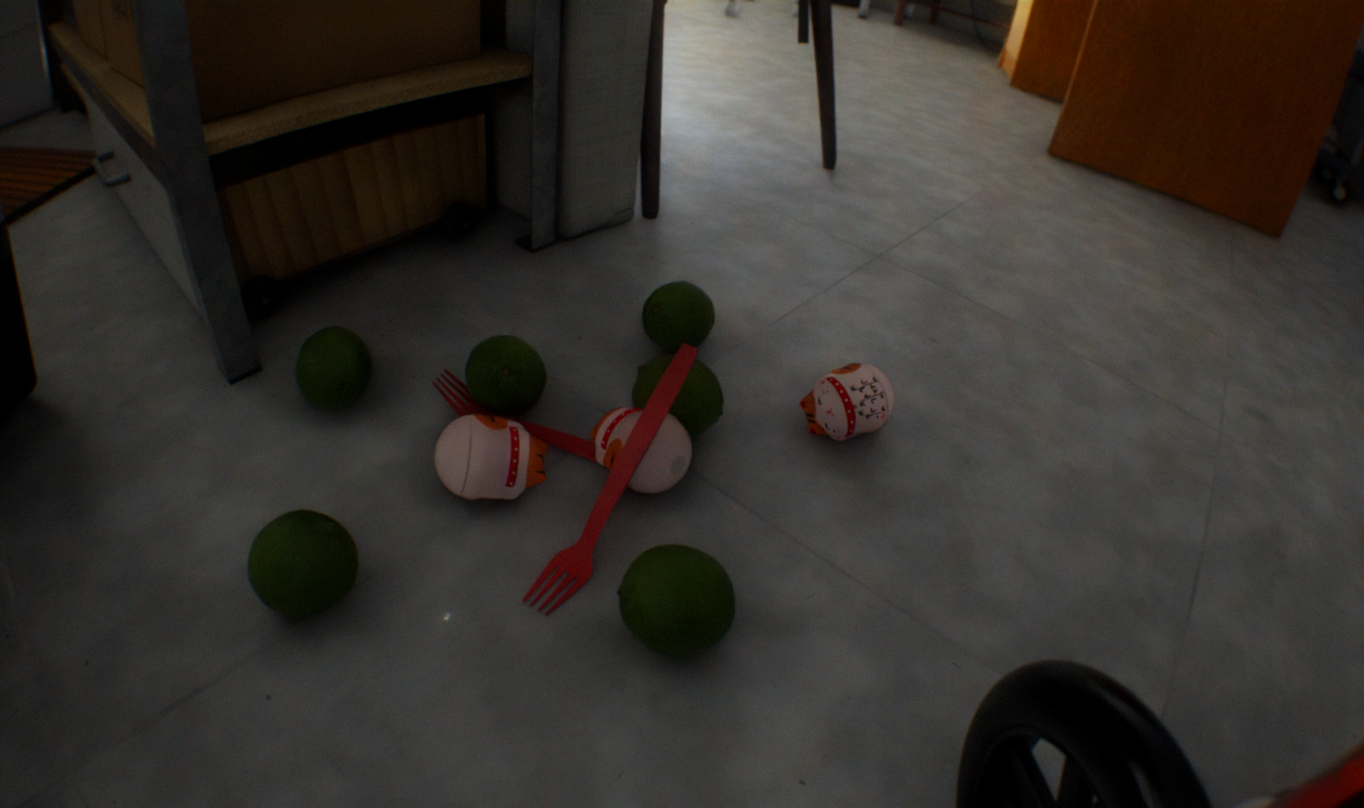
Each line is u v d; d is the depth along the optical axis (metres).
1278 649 0.422
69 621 0.340
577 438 0.531
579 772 0.338
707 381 0.522
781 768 0.350
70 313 0.589
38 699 0.294
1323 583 0.478
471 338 0.625
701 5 2.442
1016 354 0.710
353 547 0.383
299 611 0.361
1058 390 0.666
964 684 0.399
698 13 2.263
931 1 2.904
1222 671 0.408
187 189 0.431
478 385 0.510
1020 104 1.796
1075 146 1.354
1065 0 1.778
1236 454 0.616
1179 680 0.403
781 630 0.422
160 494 0.435
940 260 0.867
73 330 0.568
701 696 0.382
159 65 0.370
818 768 0.352
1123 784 0.173
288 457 0.484
